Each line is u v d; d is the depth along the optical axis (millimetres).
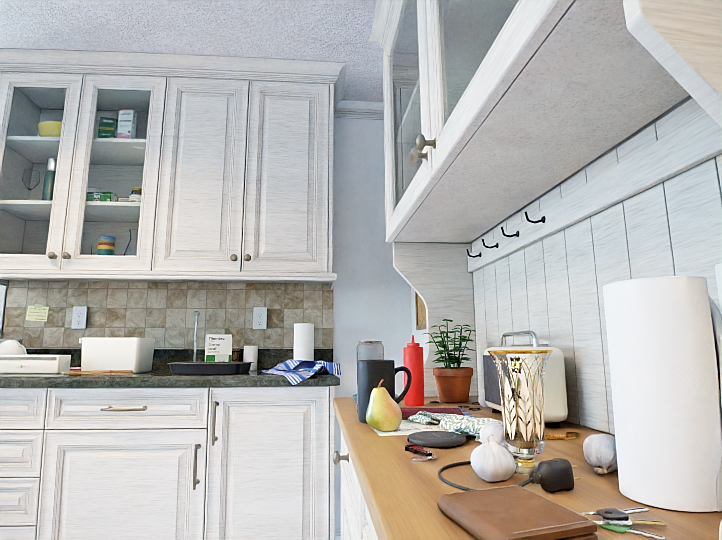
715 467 413
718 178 573
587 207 834
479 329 1424
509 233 1175
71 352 2240
